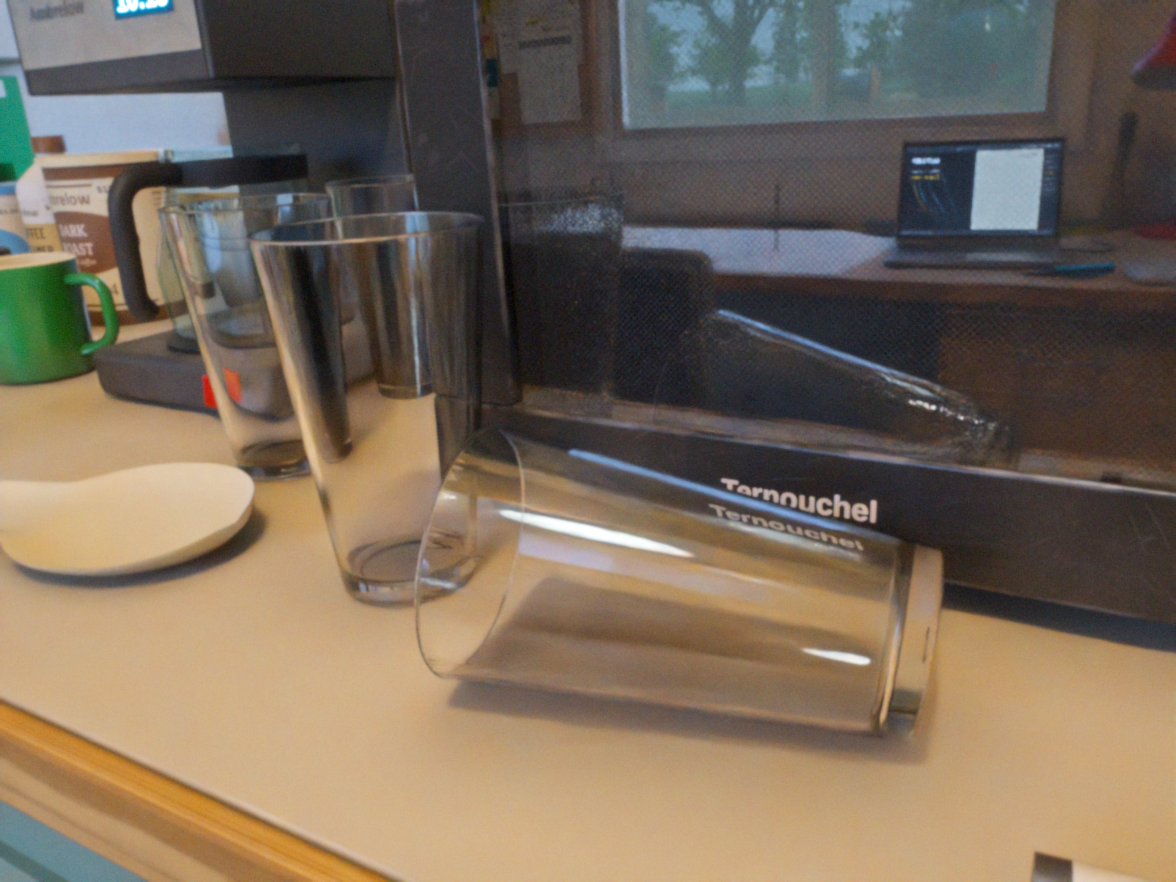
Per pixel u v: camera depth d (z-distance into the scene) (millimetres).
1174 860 239
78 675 349
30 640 376
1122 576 317
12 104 2847
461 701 321
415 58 394
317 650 357
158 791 286
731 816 263
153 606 397
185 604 397
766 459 370
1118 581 318
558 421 416
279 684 337
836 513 362
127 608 397
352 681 336
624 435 401
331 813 272
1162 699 301
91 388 745
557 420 416
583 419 409
